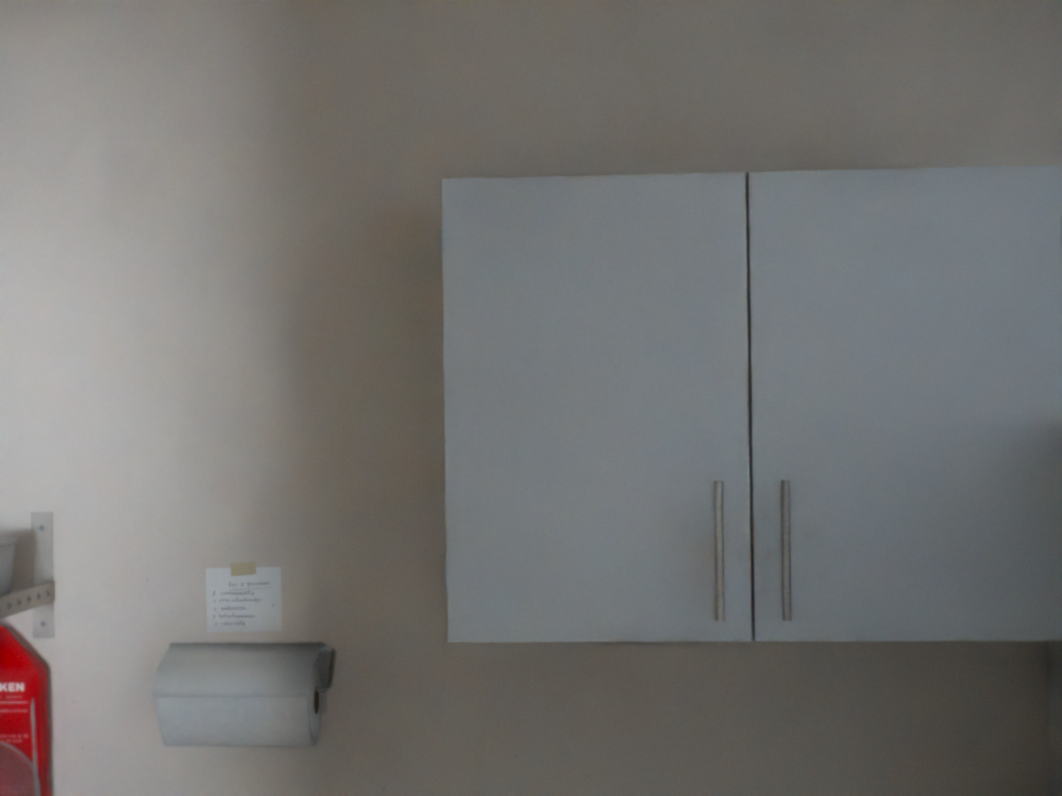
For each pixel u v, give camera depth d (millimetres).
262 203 3135
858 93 3057
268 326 3135
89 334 3159
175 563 3149
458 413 2778
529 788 3103
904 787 3054
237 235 3139
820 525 2737
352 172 3123
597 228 2761
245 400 3138
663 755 3085
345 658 3126
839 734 3062
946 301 2722
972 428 2719
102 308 3157
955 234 2720
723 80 3074
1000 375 2716
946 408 2722
